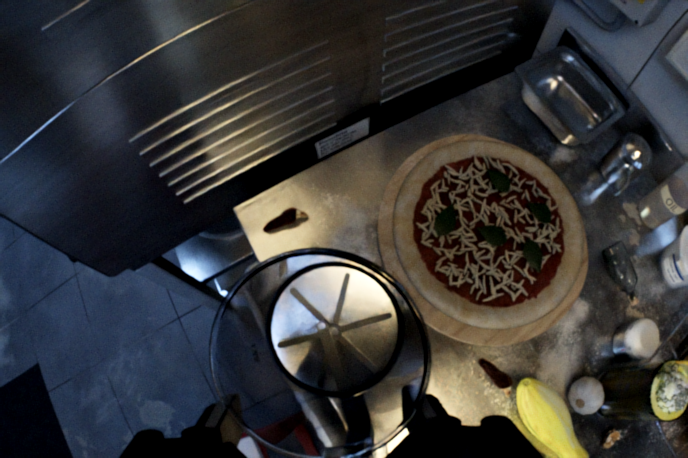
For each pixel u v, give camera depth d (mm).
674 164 537
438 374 504
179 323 1382
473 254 540
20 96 252
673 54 419
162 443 121
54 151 333
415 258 538
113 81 319
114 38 279
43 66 247
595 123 638
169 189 515
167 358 1336
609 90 593
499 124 638
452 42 560
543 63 630
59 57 252
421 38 517
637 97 567
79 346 1338
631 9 434
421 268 534
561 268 534
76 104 309
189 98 402
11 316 1366
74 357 1320
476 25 553
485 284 529
